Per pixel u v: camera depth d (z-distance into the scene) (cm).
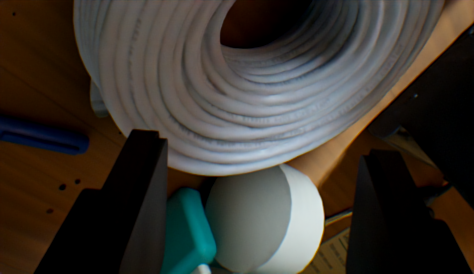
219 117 23.1
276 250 27.8
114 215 7.6
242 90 23.2
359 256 9.6
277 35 29.2
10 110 25.5
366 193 9.4
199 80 21.0
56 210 30.6
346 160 39.0
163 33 19.0
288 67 25.3
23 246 31.3
